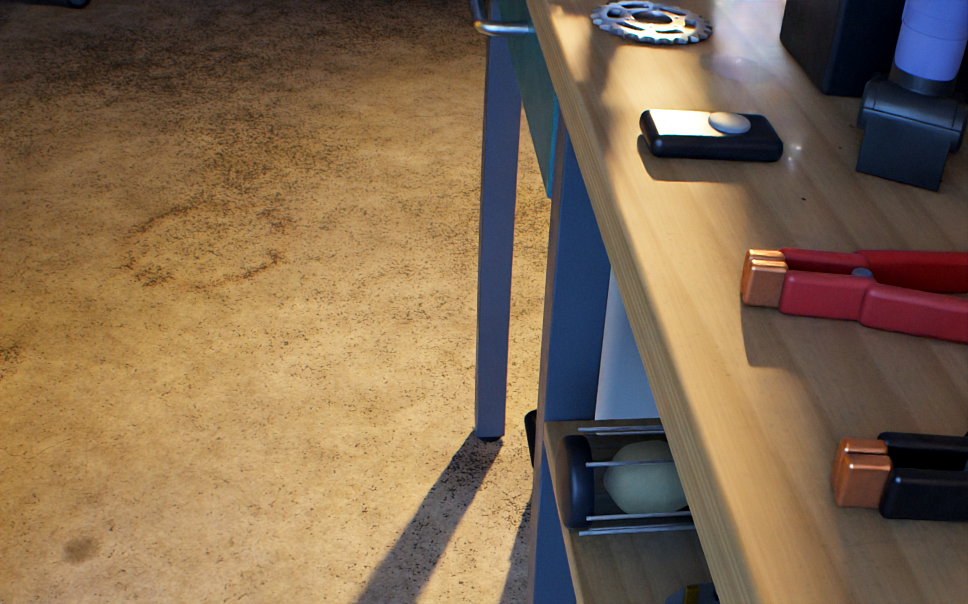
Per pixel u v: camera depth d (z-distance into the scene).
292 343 1.680
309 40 2.572
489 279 1.394
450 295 1.835
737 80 0.592
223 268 1.803
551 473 0.842
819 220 0.483
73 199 1.906
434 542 1.424
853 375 0.399
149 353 1.613
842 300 0.417
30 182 1.933
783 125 0.555
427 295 1.825
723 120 0.511
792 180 0.508
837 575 0.324
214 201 1.958
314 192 2.026
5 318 1.626
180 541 1.355
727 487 0.345
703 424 0.365
